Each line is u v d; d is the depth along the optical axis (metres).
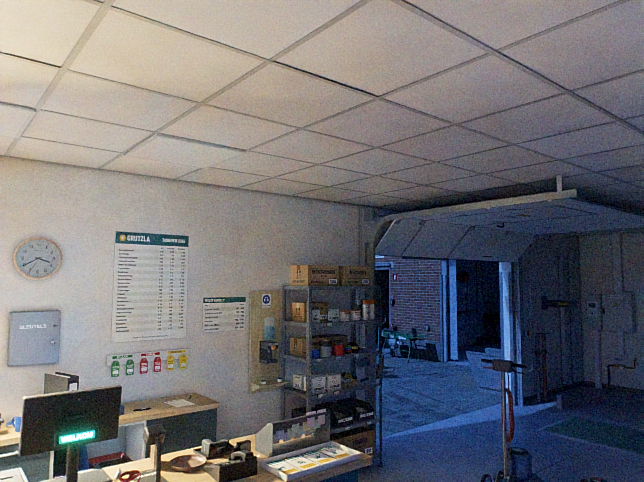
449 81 2.078
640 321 8.155
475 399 7.688
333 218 5.256
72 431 1.945
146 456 3.454
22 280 3.405
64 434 1.924
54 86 2.153
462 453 5.273
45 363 3.464
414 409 7.073
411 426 6.244
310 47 1.787
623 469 4.843
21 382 3.366
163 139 2.901
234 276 4.457
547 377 7.981
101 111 2.463
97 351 3.685
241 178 4.060
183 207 4.186
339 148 3.141
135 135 2.879
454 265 13.828
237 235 4.502
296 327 4.862
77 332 3.606
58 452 3.363
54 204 3.560
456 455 5.212
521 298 7.613
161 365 3.985
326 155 3.316
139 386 3.865
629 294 8.178
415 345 11.300
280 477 2.231
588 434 5.903
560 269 8.411
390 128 2.704
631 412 6.912
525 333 7.560
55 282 3.534
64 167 3.617
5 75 2.032
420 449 5.392
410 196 4.910
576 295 8.825
